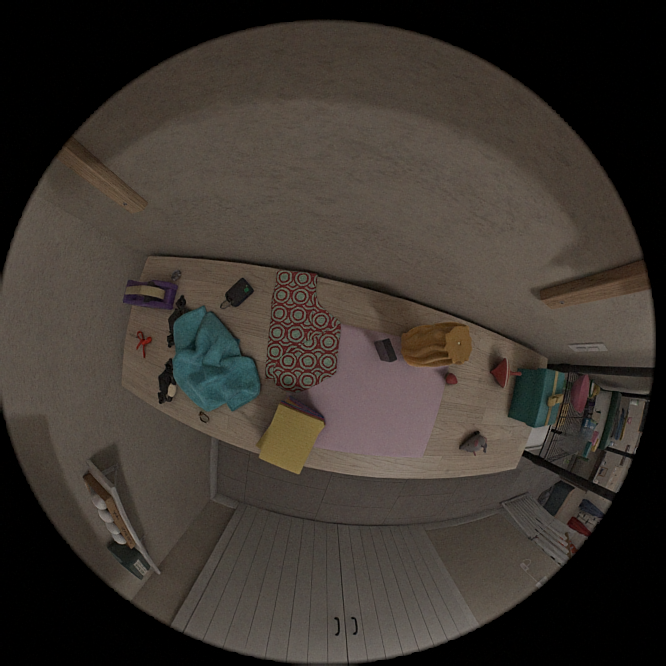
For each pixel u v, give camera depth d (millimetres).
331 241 250
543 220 72
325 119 71
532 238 98
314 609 333
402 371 352
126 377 349
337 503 1211
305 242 267
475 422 349
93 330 279
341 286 358
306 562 729
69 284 171
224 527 867
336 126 76
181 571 336
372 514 1206
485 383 352
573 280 96
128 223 208
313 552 835
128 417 430
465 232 145
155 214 196
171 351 352
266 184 150
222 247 327
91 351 278
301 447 279
